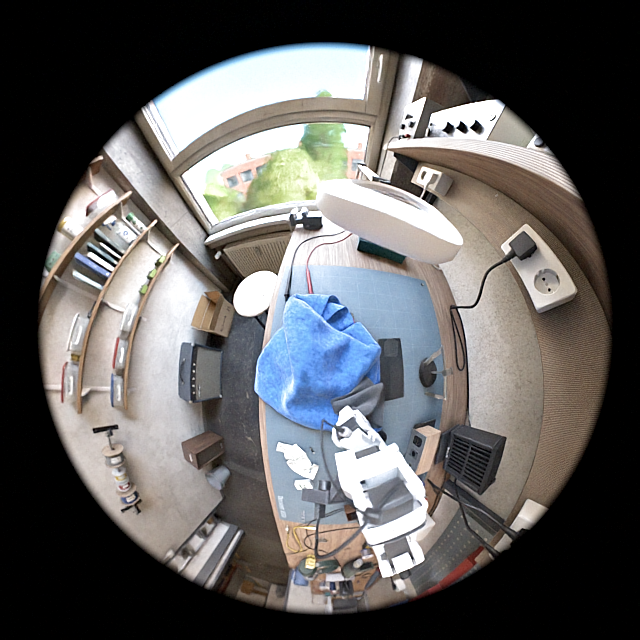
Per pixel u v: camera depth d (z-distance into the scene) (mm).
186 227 453
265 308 620
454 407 219
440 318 310
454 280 332
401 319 303
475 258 203
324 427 194
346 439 97
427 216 53
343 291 324
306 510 118
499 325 148
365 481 55
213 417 889
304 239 400
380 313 307
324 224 440
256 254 1006
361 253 378
